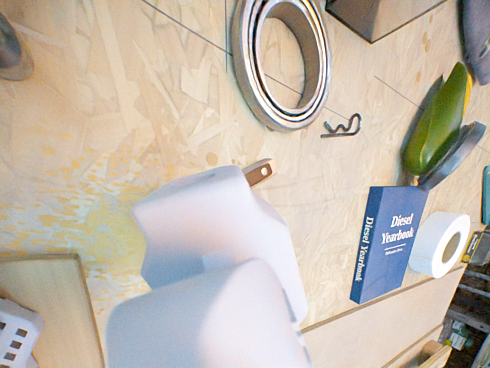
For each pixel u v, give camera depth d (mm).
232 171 67
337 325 430
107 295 202
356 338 498
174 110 182
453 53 352
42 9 139
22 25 137
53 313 172
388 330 589
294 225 295
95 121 161
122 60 159
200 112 192
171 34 168
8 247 161
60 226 170
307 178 279
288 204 277
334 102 263
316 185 292
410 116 349
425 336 790
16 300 159
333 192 314
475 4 312
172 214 58
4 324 153
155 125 179
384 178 368
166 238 60
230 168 75
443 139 326
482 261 715
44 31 141
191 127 192
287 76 223
